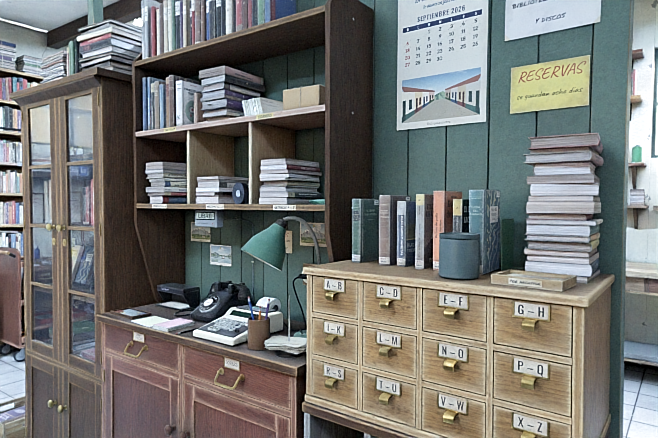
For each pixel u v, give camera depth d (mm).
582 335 983
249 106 1813
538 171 1208
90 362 2227
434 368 1177
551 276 1147
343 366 1340
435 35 1582
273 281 2049
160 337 1805
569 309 996
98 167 2145
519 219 1443
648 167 4187
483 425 1109
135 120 2167
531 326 1016
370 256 1566
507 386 1075
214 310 1942
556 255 1187
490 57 1490
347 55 1596
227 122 1810
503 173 1467
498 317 1082
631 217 4268
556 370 1014
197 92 2082
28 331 2604
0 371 4080
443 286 1149
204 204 1901
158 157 2263
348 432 1569
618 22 1284
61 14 4672
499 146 1473
